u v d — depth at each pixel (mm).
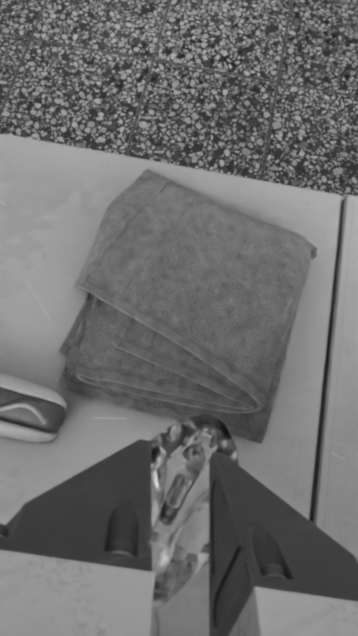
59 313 424
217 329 389
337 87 1484
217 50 1518
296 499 379
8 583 90
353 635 96
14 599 88
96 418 395
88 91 1448
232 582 118
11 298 428
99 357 389
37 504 114
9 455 384
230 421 381
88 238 449
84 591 92
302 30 1558
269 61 1510
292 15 1578
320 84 1486
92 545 104
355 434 396
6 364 408
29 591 89
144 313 392
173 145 1393
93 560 100
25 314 423
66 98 1437
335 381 411
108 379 379
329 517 375
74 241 448
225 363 379
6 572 91
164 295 398
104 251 409
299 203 468
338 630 97
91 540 106
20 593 89
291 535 125
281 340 385
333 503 378
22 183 467
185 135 1406
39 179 469
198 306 395
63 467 382
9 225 452
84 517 113
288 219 462
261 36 1544
